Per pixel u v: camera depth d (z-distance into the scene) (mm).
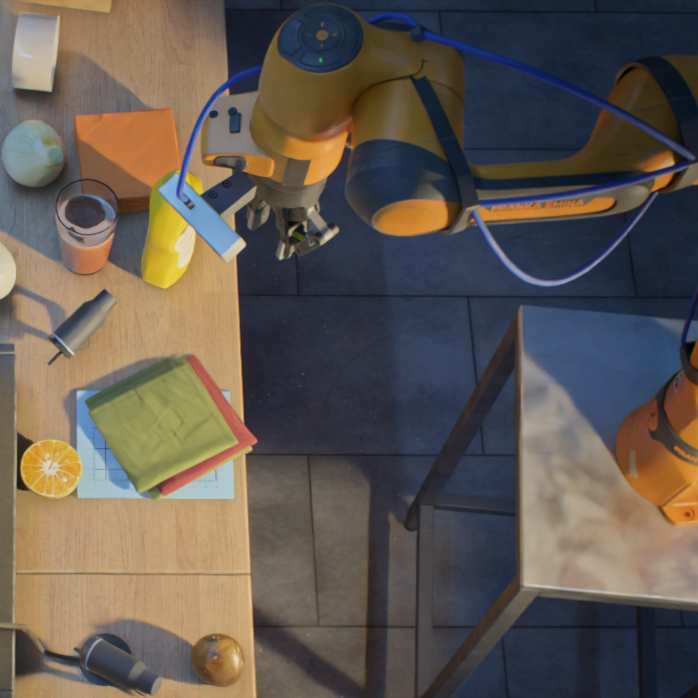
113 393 2158
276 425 3152
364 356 3207
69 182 2278
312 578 3045
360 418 3160
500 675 2985
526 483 2262
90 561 2084
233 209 1689
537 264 3285
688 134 1557
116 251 2241
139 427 2132
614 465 2273
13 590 1959
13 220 2256
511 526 3087
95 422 2138
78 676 2031
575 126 3400
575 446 2282
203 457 2118
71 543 2092
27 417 2152
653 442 2195
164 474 2106
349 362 3202
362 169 1555
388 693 2970
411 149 1541
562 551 2228
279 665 2985
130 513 2107
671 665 2996
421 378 3192
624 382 2318
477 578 3050
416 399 3176
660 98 1565
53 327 2199
